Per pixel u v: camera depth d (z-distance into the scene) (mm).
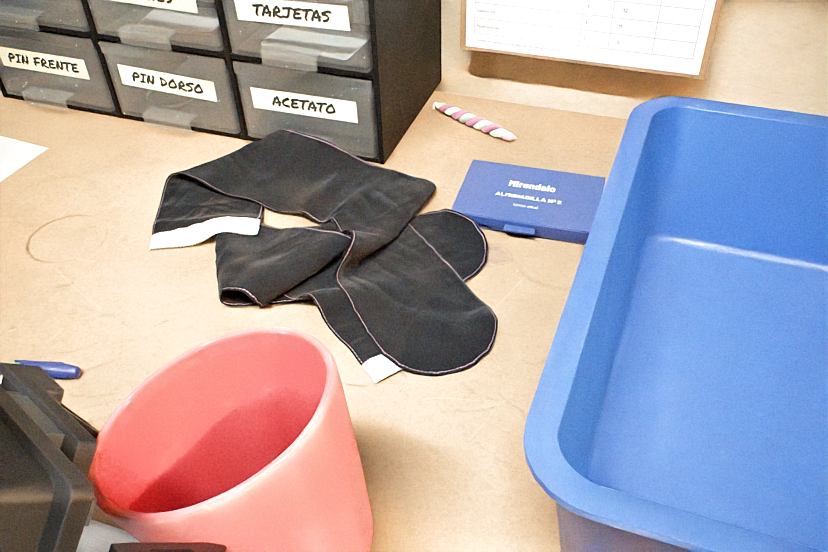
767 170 556
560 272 592
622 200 473
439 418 493
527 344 538
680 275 580
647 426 479
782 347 524
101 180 702
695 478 450
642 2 677
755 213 576
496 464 466
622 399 495
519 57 779
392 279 576
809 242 574
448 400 503
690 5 665
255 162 700
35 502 247
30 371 341
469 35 749
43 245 635
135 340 552
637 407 490
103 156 732
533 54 740
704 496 442
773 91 717
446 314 548
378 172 693
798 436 470
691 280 575
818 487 444
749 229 584
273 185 681
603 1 687
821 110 713
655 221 601
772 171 555
